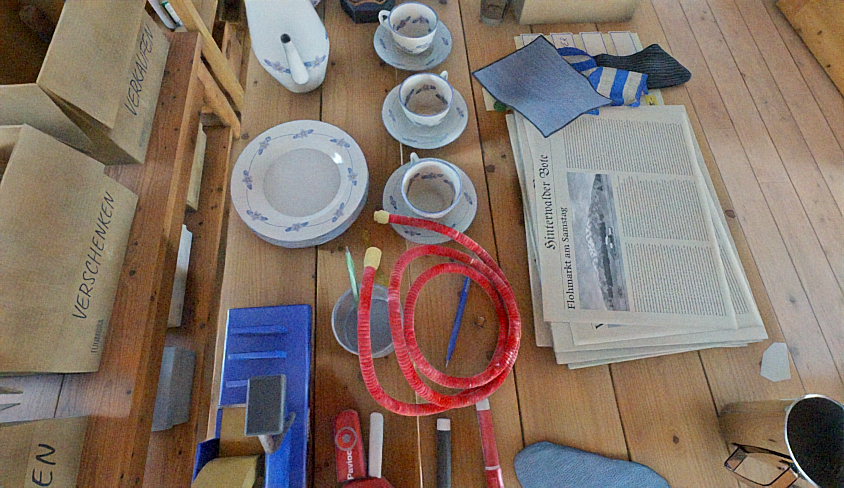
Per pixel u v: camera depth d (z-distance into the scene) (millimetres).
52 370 680
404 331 476
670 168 606
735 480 481
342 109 658
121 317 821
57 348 692
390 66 695
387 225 586
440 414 496
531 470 470
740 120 1622
